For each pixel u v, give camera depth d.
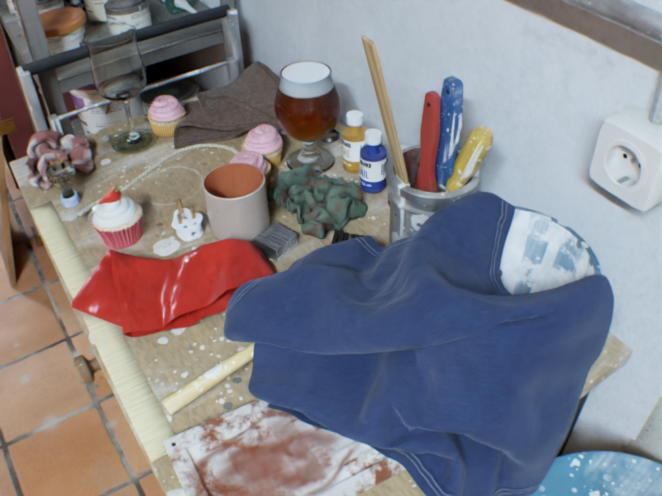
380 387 0.601
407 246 0.654
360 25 0.939
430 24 0.805
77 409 1.609
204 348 0.720
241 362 0.668
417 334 0.583
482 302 0.569
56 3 1.213
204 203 0.918
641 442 0.749
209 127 1.029
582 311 0.564
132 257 0.794
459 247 0.667
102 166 1.000
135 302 0.746
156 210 0.910
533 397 0.583
